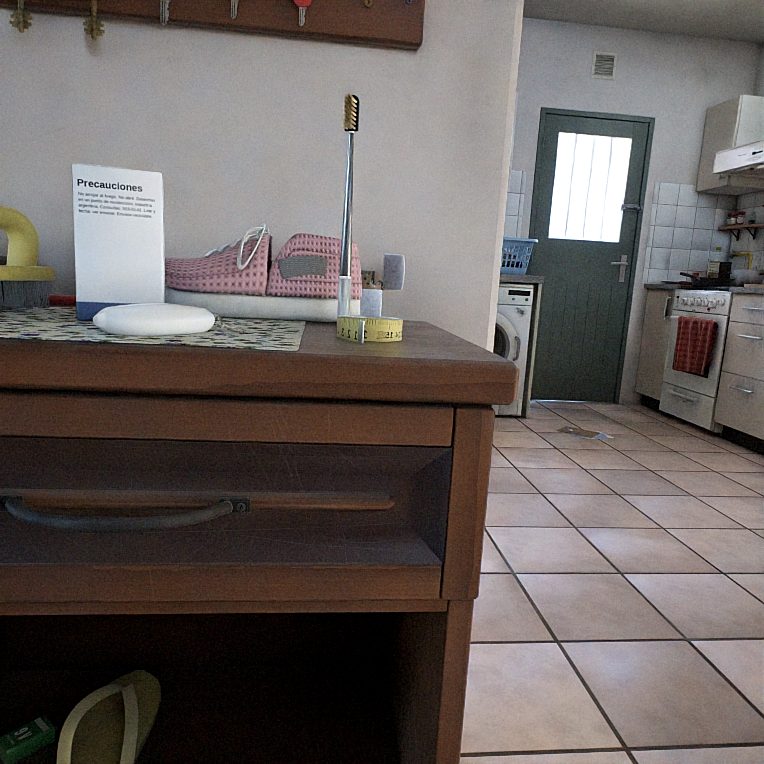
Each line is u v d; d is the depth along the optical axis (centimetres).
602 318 439.4
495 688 127.8
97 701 60.9
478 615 155.3
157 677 72.0
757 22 383.4
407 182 68.2
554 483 262.3
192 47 63.3
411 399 37.6
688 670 137.7
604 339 442.5
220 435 37.5
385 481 40.3
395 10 63.3
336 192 67.6
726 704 127.0
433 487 40.3
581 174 420.5
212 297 54.7
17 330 38.1
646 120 416.0
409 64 66.0
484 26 66.1
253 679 72.6
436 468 40.0
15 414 35.9
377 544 40.7
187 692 69.7
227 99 64.6
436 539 40.7
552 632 150.0
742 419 336.2
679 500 249.9
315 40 64.5
